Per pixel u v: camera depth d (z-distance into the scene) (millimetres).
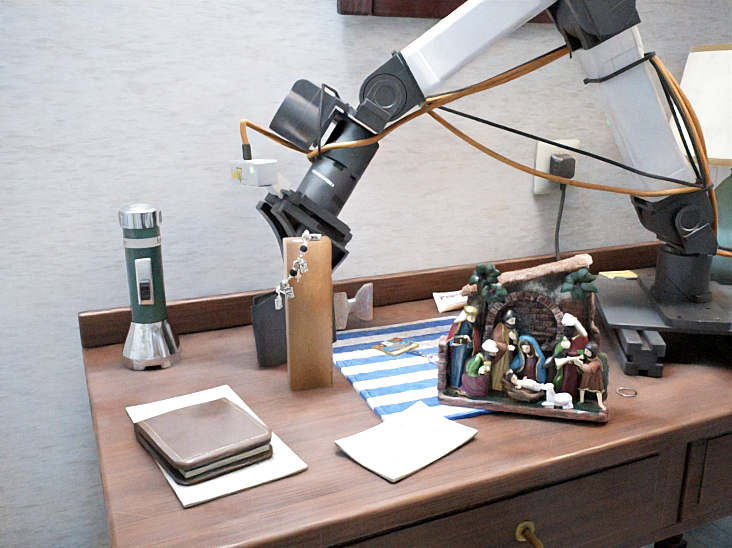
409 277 1008
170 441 578
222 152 877
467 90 801
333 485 554
